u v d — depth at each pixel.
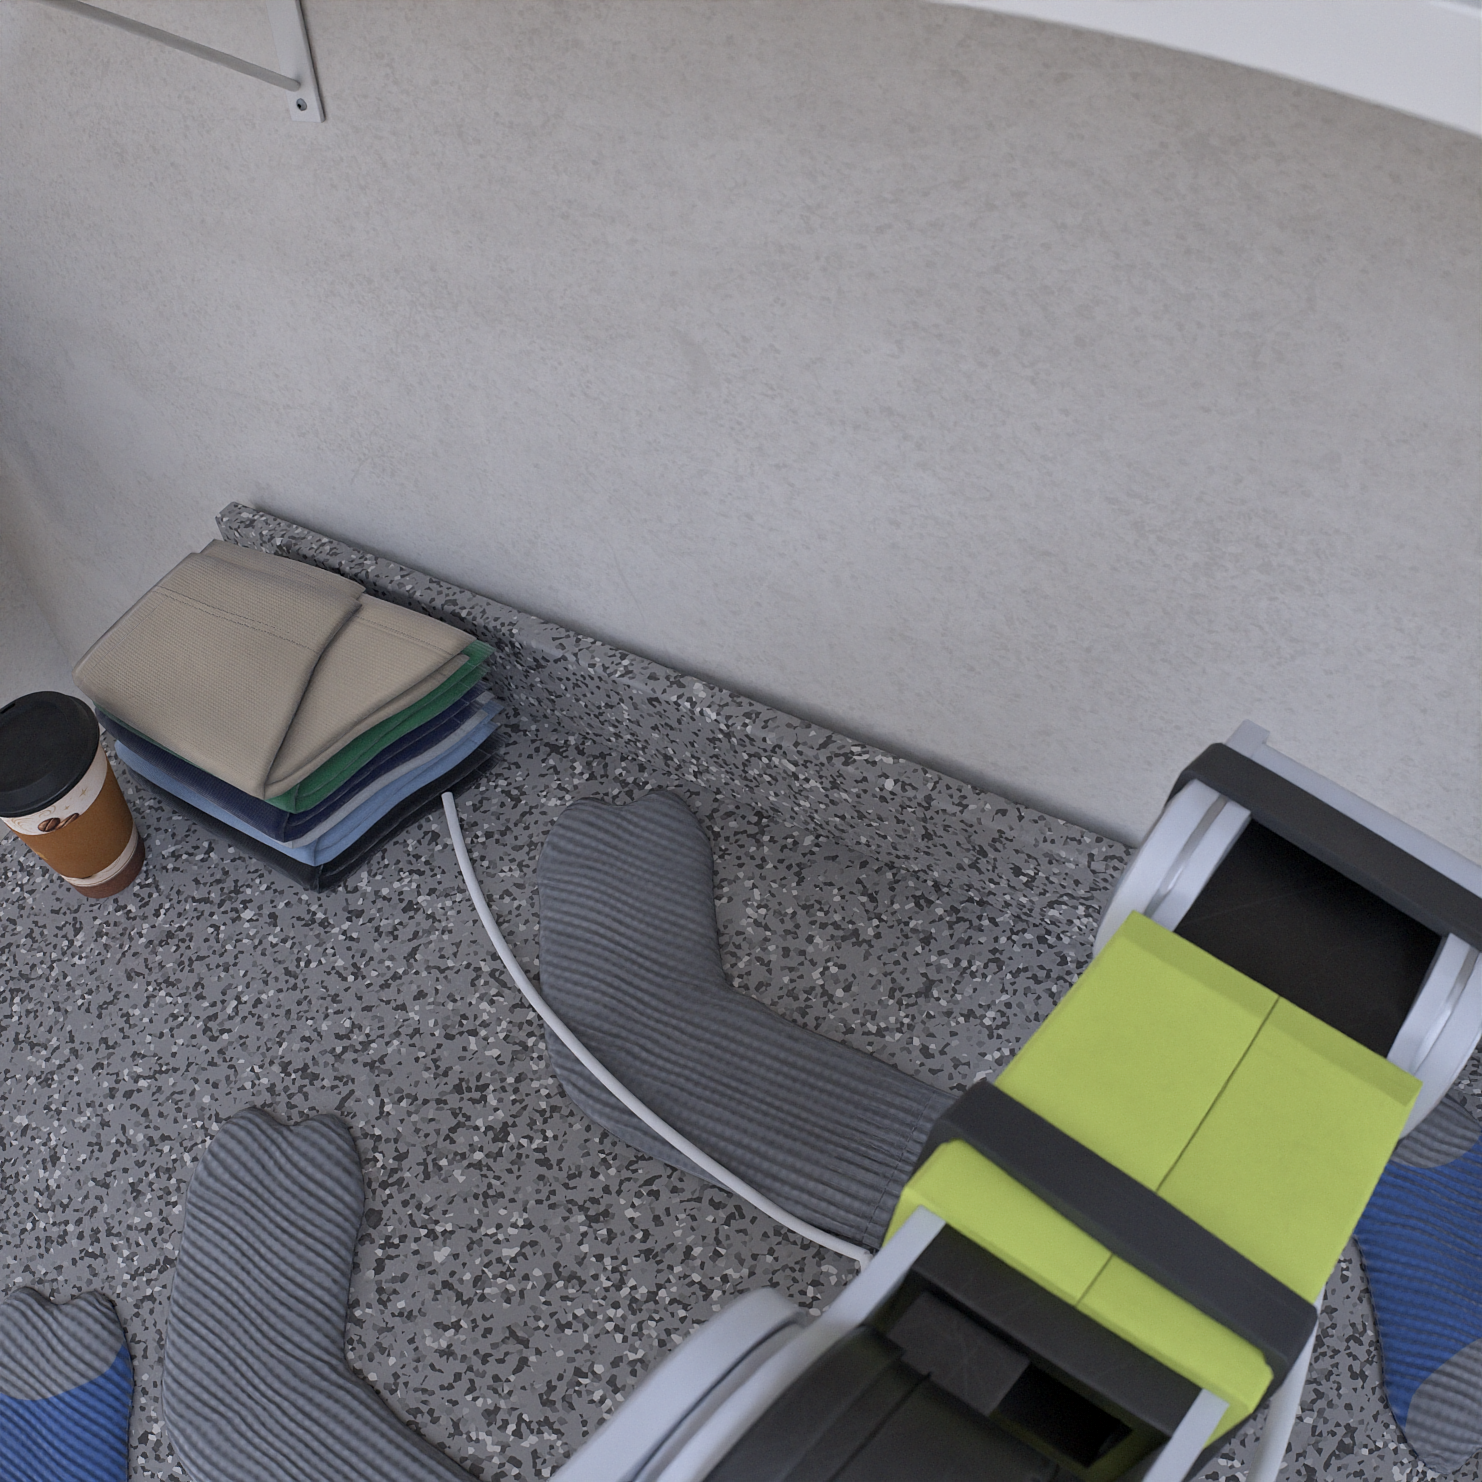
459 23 0.452
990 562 0.530
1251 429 0.420
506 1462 0.474
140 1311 0.513
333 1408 0.478
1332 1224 0.182
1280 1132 0.195
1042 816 0.608
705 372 0.533
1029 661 0.560
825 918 0.657
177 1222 0.545
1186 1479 0.183
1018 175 0.395
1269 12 0.134
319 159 0.546
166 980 0.637
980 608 0.552
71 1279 0.521
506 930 0.657
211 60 0.459
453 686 0.681
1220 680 0.510
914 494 0.524
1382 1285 0.498
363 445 0.698
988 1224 0.182
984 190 0.406
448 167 0.514
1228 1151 0.192
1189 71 0.338
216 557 0.731
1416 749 0.477
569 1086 0.590
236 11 0.496
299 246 0.599
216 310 0.675
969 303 0.443
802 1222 0.542
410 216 0.547
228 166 0.579
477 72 0.467
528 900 0.669
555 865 0.672
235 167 0.577
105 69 0.565
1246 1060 0.206
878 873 0.674
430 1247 0.542
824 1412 0.149
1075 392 0.448
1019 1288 0.177
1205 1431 0.159
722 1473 0.143
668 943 0.636
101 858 0.646
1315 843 0.239
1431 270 0.341
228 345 0.694
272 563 0.721
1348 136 0.326
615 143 0.464
